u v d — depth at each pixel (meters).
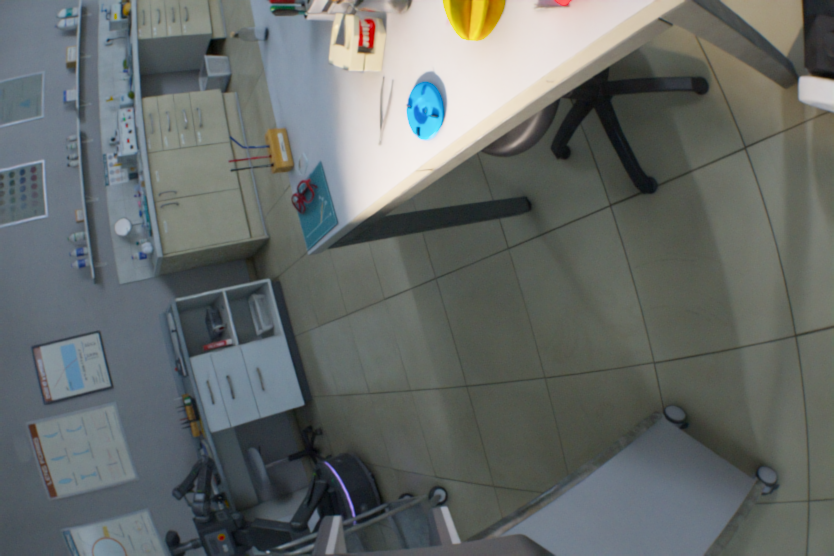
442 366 2.202
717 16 0.453
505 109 0.634
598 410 1.505
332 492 2.977
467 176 1.834
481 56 0.631
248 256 4.197
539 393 1.725
